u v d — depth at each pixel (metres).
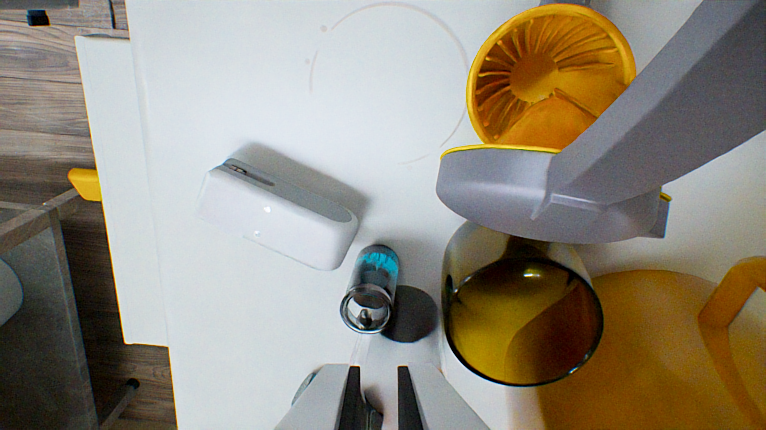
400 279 0.356
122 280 0.403
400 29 0.296
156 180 0.350
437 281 0.353
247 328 0.387
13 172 1.366
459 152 0.205
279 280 0.368
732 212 0.313
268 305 0.377
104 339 1.541
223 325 0.388
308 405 0.070
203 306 0.384
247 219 0.306
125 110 0.351
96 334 1.538
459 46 0.296
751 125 0.108
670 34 0.282
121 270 0.400
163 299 0.390
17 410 1.374
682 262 0.328
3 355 1.308
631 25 0.282
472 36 0.293
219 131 0.331
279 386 0.404
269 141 0.330
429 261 0.348
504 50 0.263
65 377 1.313
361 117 0.317
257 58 0.311
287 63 0.310
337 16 0.297
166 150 0.341
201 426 0.429
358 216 0.342
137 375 1.579
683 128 0.113
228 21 0.305
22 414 1.377
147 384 1.588
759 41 0.087
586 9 0.230
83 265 1.451
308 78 0.312
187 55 0.316
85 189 0.414
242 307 0.380
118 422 1.642
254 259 0.364
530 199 0.184
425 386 0.079
